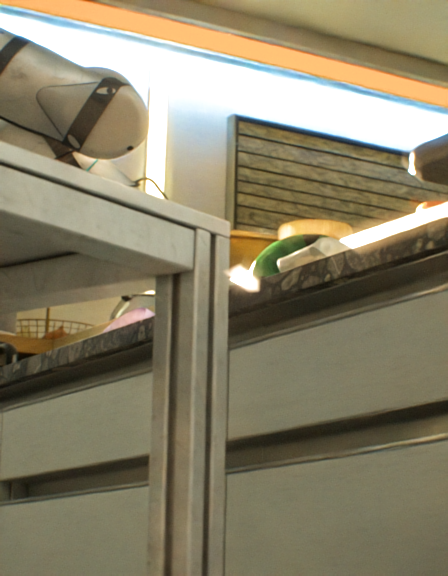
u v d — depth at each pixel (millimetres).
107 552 1784
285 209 4050
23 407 2068
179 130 3975
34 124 1686
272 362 1554
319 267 1484
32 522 1979
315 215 4098
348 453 1413
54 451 1958
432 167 1195
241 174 4005
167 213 1109
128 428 1793
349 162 4208
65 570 1872
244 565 1528
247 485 1551
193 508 1074
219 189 3994
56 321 3648
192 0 3774
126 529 1754
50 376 2025
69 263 1211
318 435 1535
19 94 1657
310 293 1519
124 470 1880
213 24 3791
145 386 1776
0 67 1640
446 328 1323
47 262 1227
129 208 1087
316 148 4157
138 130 1676
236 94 4103
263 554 1502
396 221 2215
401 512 1328
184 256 1120
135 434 1776
